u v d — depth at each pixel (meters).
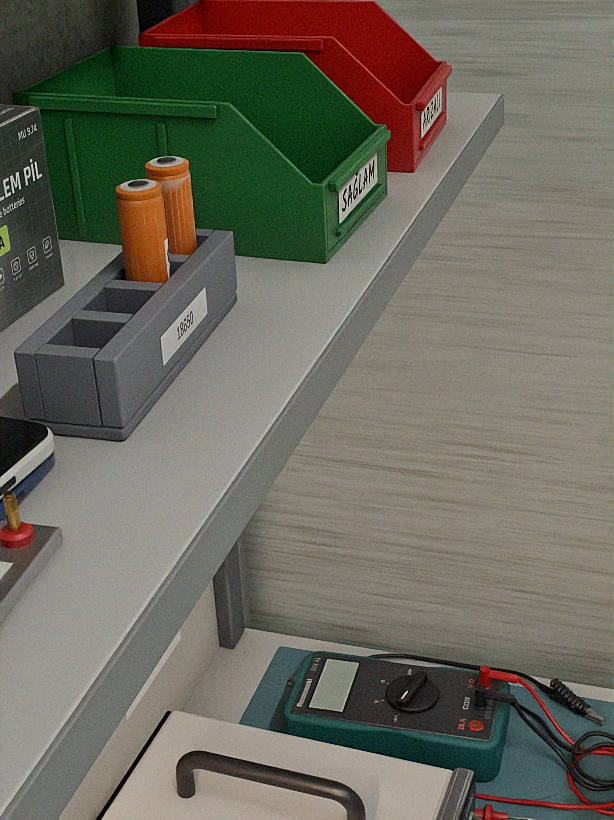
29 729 0.335
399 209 0.673
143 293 0.506
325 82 0.673
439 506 1.204
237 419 0.479
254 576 1.314
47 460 0.447
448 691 1.021
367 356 1.152
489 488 1.178
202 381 0.508
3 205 0.545
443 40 0.999
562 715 1.049
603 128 0.993
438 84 0.748
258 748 0.818
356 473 1.215
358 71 0.706
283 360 0.521
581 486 1.147
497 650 1.262
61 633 0.370
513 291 1.079
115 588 0.388
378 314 0.602
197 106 0.593
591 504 1.152
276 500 1.260
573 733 1.030
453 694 1.018
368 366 1.156
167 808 0.777
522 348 1.101
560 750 1.014
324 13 0.796
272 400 0.491
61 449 0.465
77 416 0.467
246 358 0.524
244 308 0.569
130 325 0.476
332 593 1.293
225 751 0.817
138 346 0.470
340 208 0.619
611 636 1.213
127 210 0.502
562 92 0.989
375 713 1.003
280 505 1.261
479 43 0.991
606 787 0.972
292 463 1.233
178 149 0.609
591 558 1.179
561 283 1.063
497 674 1.015
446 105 0.805
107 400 0.459
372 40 0.796
